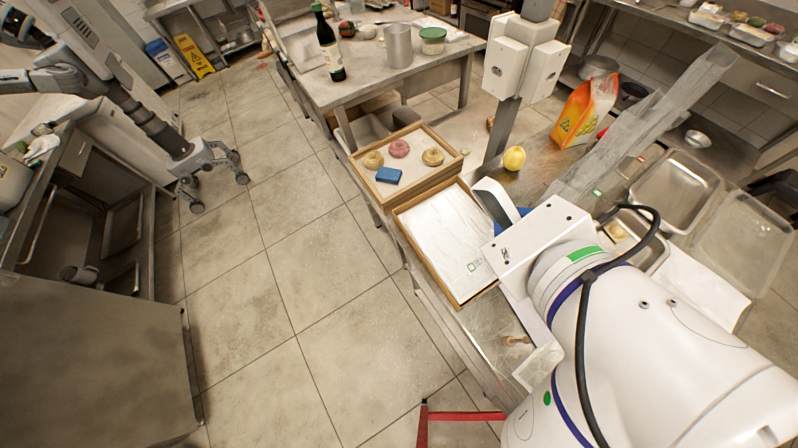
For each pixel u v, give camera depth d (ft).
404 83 3.275
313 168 6.173
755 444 0.247
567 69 6.555
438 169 2.889
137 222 4.781
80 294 2.526
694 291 1.432
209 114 8.239
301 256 4.910
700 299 1.401
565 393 0.539
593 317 0.514
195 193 6.140
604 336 0.475
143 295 3.855
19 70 2.285
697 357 0.344
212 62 10.206
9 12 2.254
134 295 3.865
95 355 2.351
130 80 3.697
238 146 6.999
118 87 3.550
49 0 2.344
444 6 9.389
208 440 3.294
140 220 4.721
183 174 4.958
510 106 1.883
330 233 5.138
